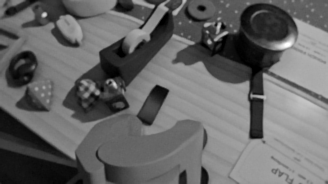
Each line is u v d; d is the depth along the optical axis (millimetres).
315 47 438
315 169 338
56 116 386
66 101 398
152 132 373
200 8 484
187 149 157
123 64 357
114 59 359
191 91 402
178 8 484
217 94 399
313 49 436
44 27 473
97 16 481
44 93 378
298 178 334
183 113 386
